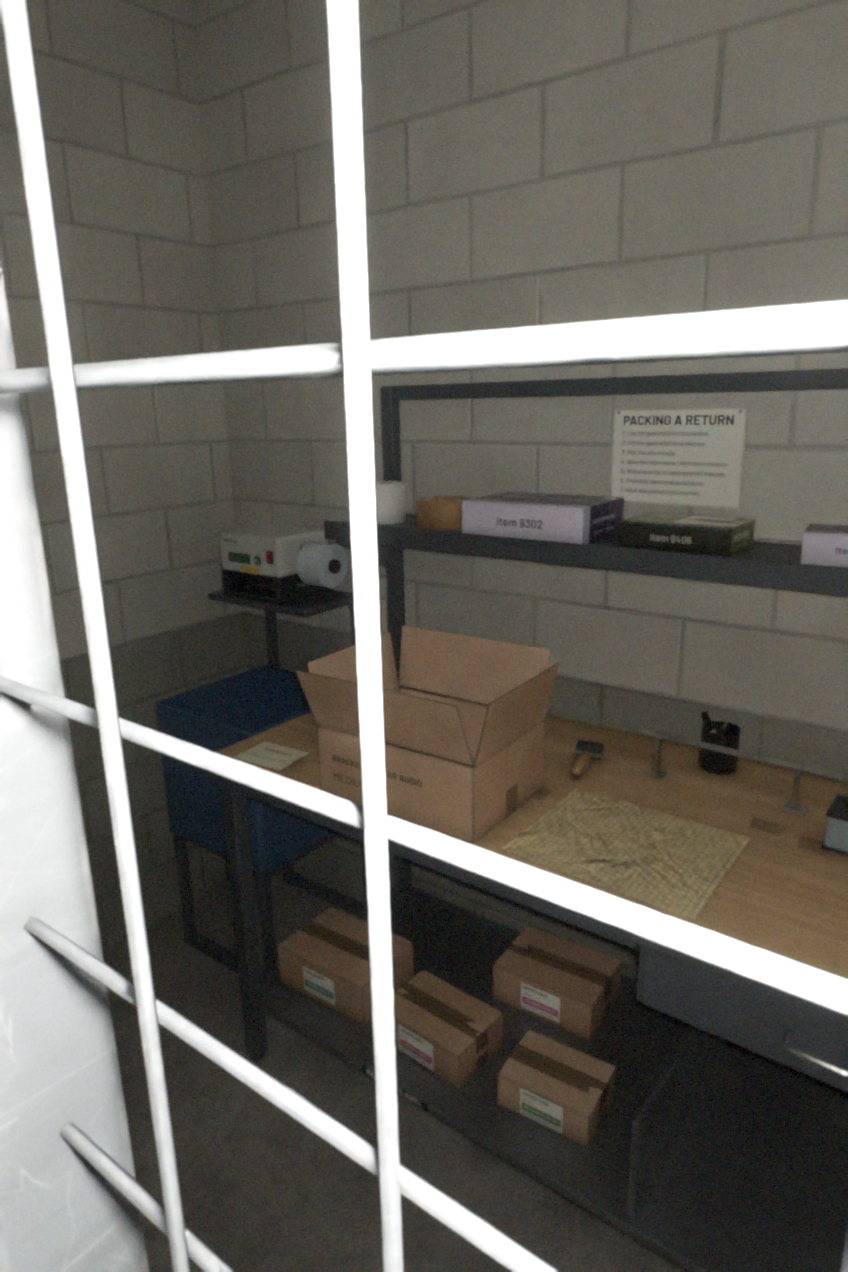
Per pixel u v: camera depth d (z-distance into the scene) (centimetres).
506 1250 9.5
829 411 167.8
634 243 183.7
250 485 278.9
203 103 252.5
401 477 238.8
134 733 11.8
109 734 11.7
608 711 214.8
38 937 15.5
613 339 6.2
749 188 167.4
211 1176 191.6
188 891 269.7
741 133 166.0
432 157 209.3
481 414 217.7
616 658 209.9
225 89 245.9
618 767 191.9
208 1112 209.0
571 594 213.6
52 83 217.8
